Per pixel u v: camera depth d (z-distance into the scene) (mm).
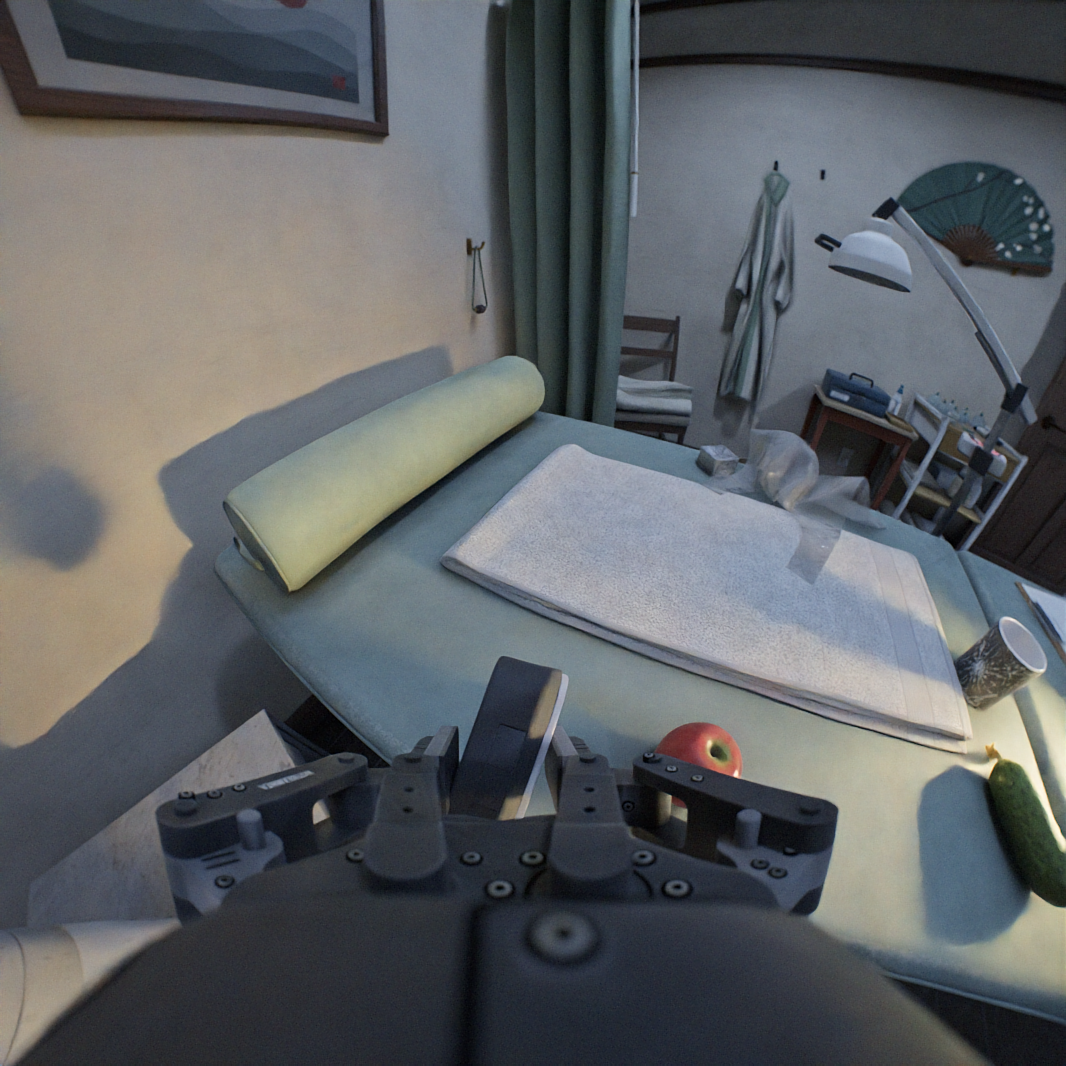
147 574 422
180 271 315
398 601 396
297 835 52
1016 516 888
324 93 307
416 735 277
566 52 480
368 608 387
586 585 389
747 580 390
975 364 867
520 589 385
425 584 417
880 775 205
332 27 226
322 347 618
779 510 498
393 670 327
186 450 445
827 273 1113
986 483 1062
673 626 342
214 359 435
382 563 444
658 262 1511
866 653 294
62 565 273
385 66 337
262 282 448
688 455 669
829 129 682
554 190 750
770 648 314
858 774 213
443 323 881
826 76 532
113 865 131
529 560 419
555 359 1098
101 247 196
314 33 216
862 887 135
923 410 1069
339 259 555
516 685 113
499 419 626
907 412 1194
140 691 415
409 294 746
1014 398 401
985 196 467
